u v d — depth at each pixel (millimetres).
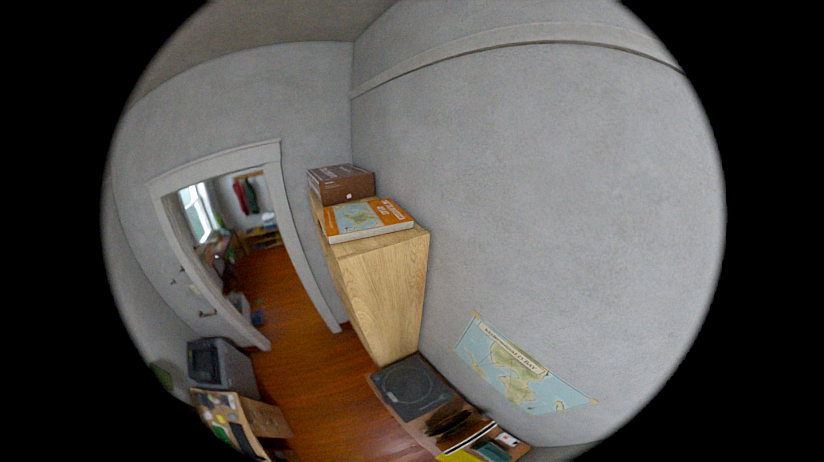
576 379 223
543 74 218
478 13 228
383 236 603
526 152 316
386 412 973
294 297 2236
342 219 629
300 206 1143
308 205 1173
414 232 630
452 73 384
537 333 357
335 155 1137
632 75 78
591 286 242
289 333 1681
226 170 748
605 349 183
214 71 401
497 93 316
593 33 79
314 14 382
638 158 138
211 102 508
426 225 675
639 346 103
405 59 503
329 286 1539
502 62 270
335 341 1718
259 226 3157
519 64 244
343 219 629
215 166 692
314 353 1512
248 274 2458
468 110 394
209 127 577
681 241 75
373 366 1480
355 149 1116
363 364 1490
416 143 598
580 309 260
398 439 666
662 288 101
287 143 931
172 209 580
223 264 2173
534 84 244
